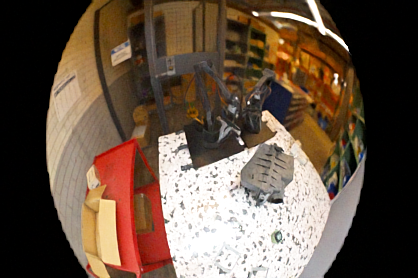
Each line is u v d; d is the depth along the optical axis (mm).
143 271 212
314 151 1690
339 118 1304
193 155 653
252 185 415
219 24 957
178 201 490
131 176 525
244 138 755
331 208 231
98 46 415
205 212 459
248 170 463
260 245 325
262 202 419
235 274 251
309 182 483
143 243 689
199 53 1144
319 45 1908
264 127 852
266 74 604
